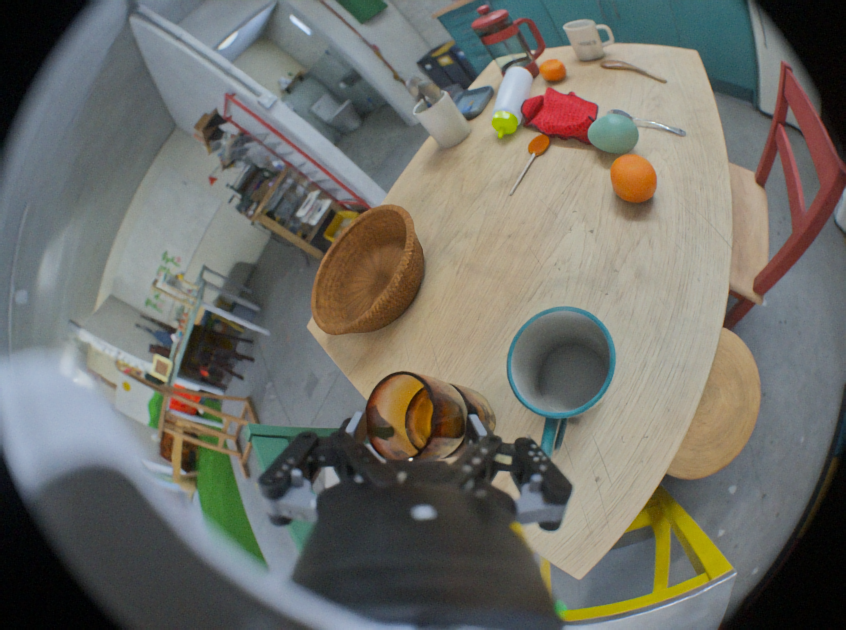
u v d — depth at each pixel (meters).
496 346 0.308
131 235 2.485
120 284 2.515
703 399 0.296
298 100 3.544
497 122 0.423
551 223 0.325
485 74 0.632
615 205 0.275
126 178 1.789
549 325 0.212
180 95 1.271
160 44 0.543
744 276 0.289
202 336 2.216
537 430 0.240
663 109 0.256
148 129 1.640
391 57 2.050
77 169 0.690
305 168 1.886
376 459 0.112
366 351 0.435
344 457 0.119
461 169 0.486
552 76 0.417
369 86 3.352
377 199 1.842
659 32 0.590
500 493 0.093
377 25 1.790
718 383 0.284
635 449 0.174
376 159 2.693
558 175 0.346
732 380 0.263
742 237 0.303
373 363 0.415
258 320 2.930
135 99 0.988
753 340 0.439
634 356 0.210
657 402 0.178
